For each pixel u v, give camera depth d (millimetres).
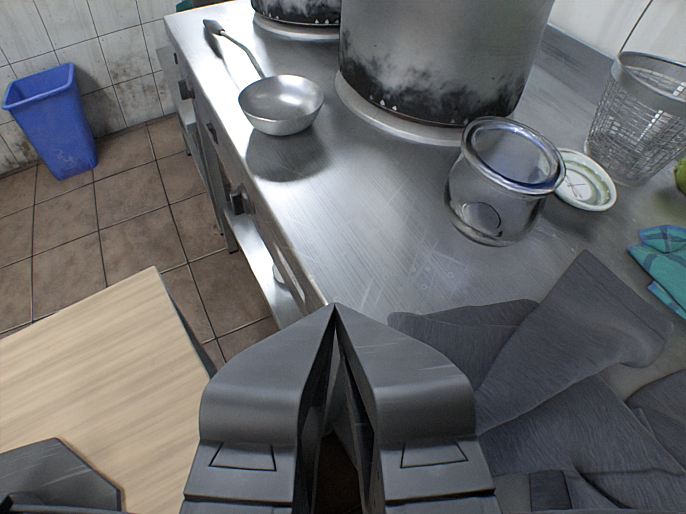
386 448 61
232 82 498
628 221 343
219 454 60
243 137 415
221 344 1055
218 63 538
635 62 370
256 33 616
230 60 544
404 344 89
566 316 249
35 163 1581
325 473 820
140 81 1636
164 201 1430
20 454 270
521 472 184
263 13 603
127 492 265
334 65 536
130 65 1557
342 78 491
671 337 253
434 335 248
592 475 177
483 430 195
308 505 76
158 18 1476
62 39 1313
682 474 168
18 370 328
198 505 51
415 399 64
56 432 292
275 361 82
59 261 1215
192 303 1142
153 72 1640
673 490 164
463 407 62
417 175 380
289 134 403
